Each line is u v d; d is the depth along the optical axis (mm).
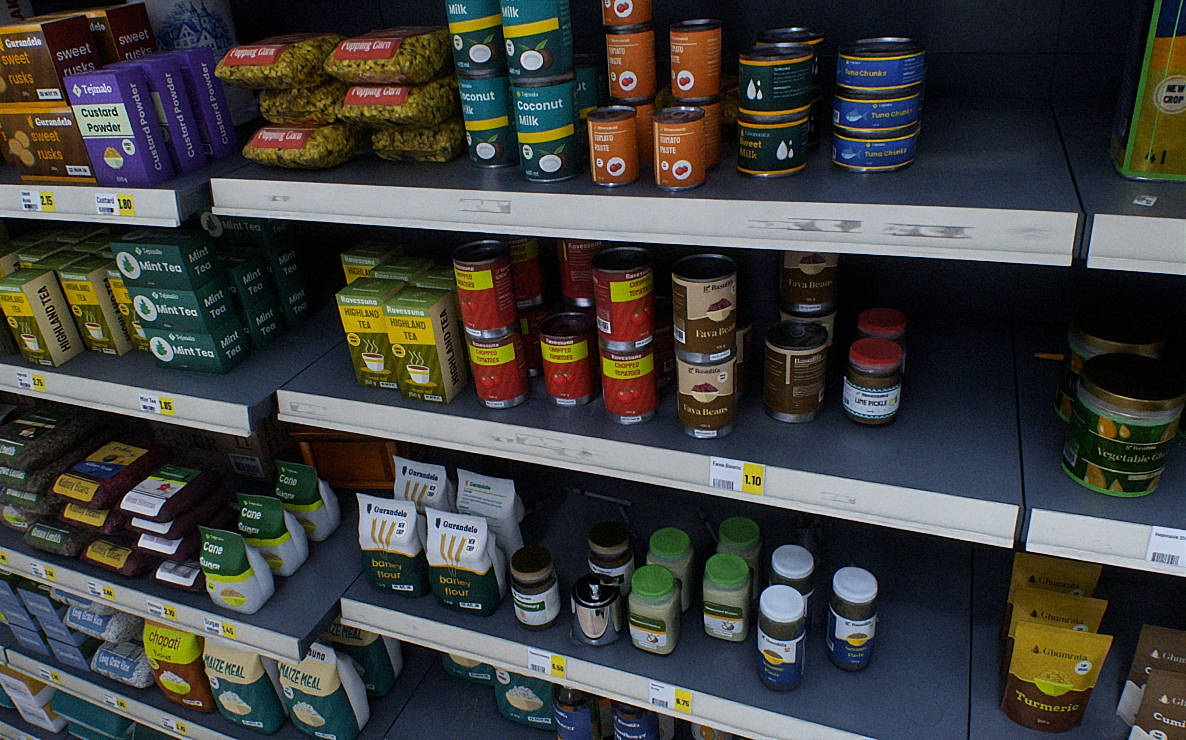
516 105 935
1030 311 1221
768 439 1031
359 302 1163
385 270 1232
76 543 1598
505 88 990
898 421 1041
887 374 1009
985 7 1060
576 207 903
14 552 1643
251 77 1023
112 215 1112
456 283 1166
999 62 1084
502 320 1086
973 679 1200
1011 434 997
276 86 1034
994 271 1214
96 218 1117
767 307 1348
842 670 1235
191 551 1445
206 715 1725
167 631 1674
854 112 857
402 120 998
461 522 1343
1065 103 1053
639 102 940
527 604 1320
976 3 1062
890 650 1259
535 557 1324
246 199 1078
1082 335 956
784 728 1175
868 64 829
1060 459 948
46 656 1903
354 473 1695
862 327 1076
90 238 1494
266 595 1459
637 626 1269
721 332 968
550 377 1126
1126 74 807
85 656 1830
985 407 1050
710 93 907
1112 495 886
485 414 1141
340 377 1272
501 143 1015
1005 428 1009
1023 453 964
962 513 905
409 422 1167
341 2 1403
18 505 1556
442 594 1387
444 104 1031
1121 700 1110
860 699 1190
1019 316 1231
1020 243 748
